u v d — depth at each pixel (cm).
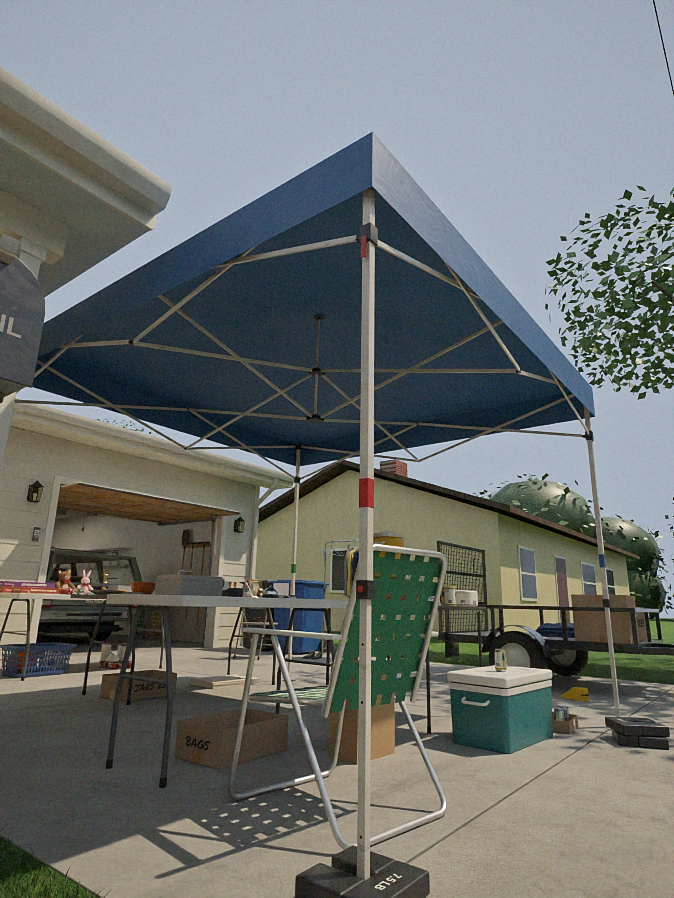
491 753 285.1
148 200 256.9
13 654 509.5
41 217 254.3
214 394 474.9
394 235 265.7
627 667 702.9
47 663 524.6
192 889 144.4
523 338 301.6
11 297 94.6
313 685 503.5
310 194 210.1
